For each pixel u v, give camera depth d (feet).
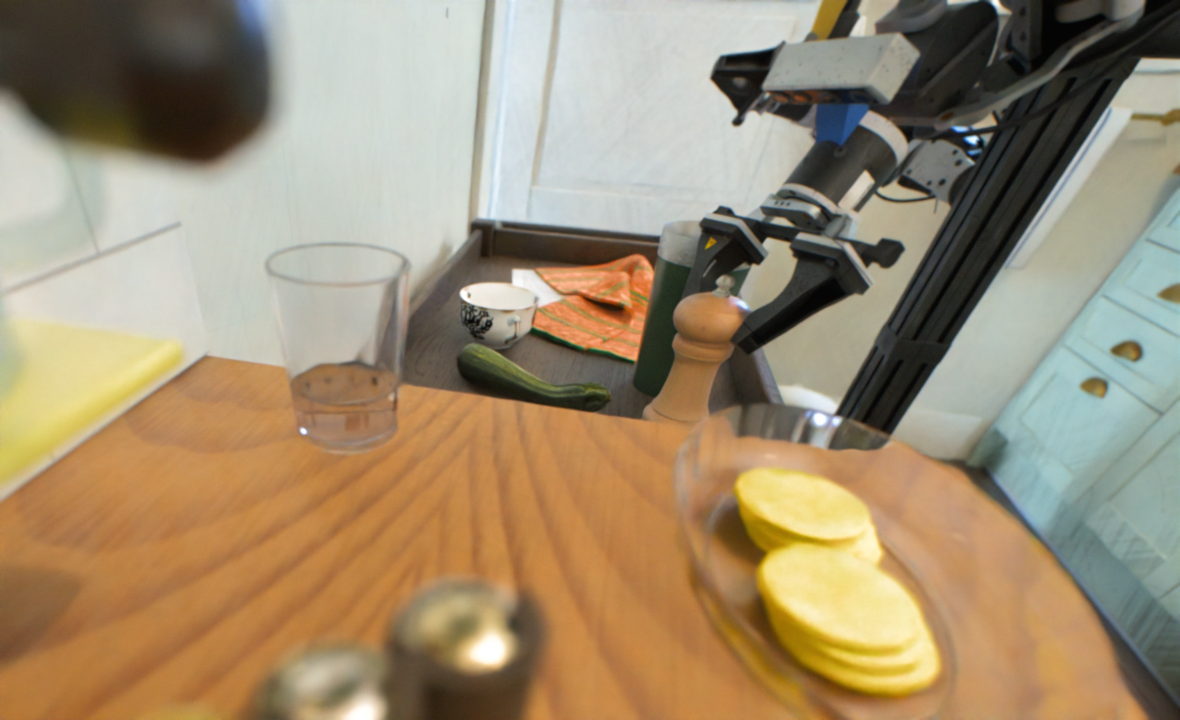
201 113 0.232
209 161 0.255
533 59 5.258
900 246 1.203
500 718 0.345
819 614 0.659
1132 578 4.965
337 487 0.940
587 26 5.032
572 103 5.395
